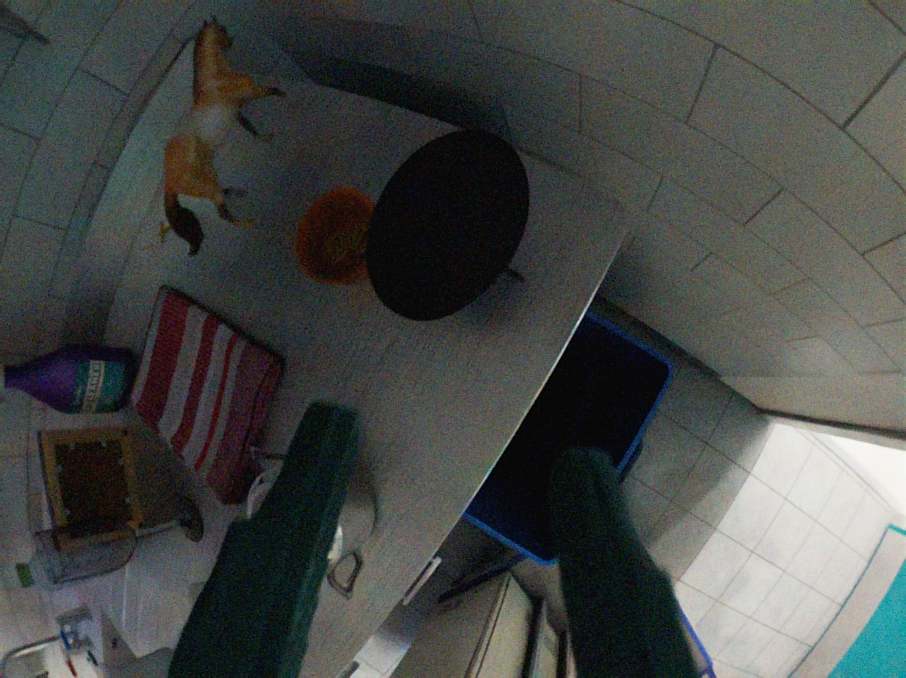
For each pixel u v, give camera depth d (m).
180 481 0.404
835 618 0.714
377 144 0.356
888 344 0.240
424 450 0.321
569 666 0.758
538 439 1.154
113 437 0.414
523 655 0.699
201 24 0.371
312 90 0.390
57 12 0.174
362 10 0.334
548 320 0.301
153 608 0.427
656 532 1.028
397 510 0.323
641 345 0.587
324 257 0.355
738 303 0.488
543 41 0.269
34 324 0.361
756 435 0.959
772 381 0.687
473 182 0.231
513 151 0.225
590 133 0.369
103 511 0.368
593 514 0.069
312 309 0.360
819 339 0.373
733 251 0.382
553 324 0.300
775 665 0.787
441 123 0.339
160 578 0.418
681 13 0.159
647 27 0.189
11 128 0.209
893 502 0.702
